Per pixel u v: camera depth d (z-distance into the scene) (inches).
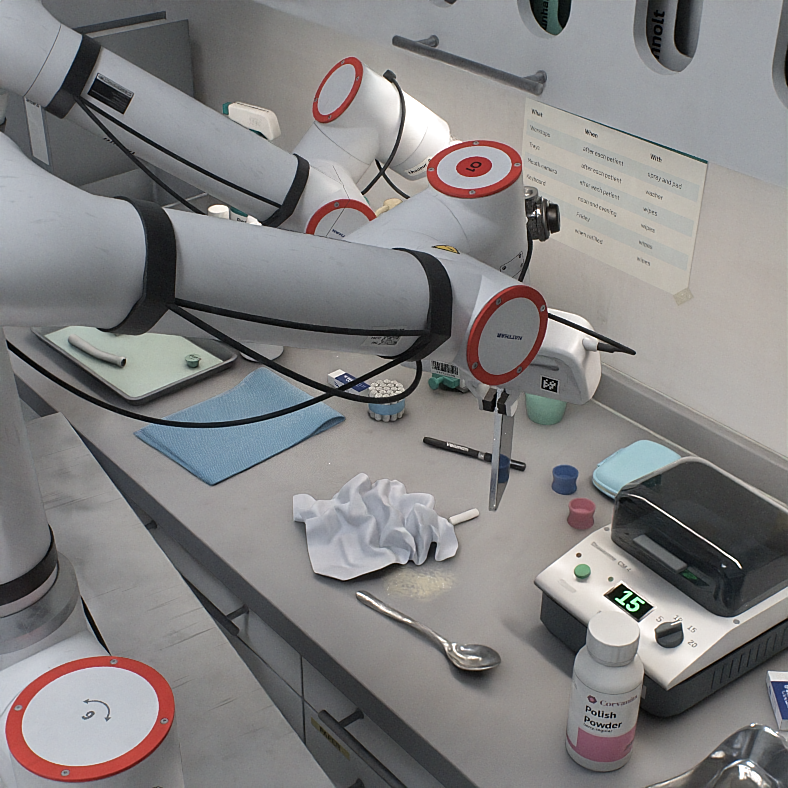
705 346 60.53
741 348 58.83
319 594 53.22
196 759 43.72
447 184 39.83
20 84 44.35
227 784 42.78
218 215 68.44
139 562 52.94
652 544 48.48
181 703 46.00
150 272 27.57
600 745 44.21
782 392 57.82
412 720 47.09
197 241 28.73
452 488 59.91
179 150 46.92
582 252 64.92
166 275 27.84
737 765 45.30
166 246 27.90
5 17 43.27
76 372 68.97
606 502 59.05
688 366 61.82
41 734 33.66
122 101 45.44
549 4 45.93
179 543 58.41
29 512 35.10
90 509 56.10
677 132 41.24
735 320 58.55
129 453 62.22
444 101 69.38
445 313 34.23
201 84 89.09
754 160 39.25
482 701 47.96
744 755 45.43
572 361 43.16
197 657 48.07
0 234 25.58
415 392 67.47
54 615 36.50
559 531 57.11
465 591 53.47
